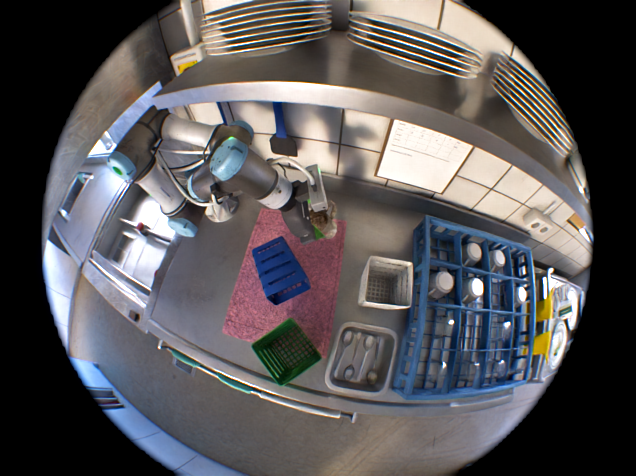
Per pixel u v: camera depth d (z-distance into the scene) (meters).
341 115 0.460
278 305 0.552
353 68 0.158
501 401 0.356
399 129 0.432
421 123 0.146
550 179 0.118
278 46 0.161
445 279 0.503
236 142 0.256
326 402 0.429
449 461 0.704
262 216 0.674
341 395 0.448
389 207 0.692
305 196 0.381
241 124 0.373
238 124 0.369
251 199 0.710
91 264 0.594
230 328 0.521
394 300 0.520
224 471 0.666
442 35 0.157
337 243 0.631
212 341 0.506
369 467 0.812
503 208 0.529
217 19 0.125
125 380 0.995
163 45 0.282
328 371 0.425
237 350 0.499
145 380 1.041
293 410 1.054
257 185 0.303
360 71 0.155
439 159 0.465
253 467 0.806
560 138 0.097
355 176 0.645
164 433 0.816
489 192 0.503
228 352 0.495
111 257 0.739
